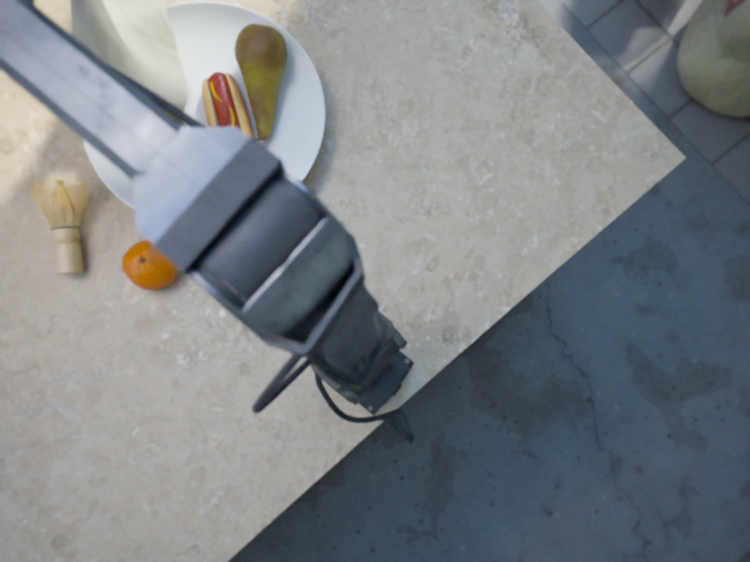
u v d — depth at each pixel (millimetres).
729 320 1572
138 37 810
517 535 1461
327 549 1436
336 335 436
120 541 744
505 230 831
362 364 557
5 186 808
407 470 1473
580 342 1545
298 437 773
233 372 782
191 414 771
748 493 1504
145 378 776
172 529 749
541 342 1540
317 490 1456
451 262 820
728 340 1563
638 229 1601
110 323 785
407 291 810
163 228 375
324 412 779
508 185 841
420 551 1445
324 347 433
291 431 774
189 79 836
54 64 393
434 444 1486
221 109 800
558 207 839
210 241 380
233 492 759
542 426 1506
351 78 856
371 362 584
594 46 1681
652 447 1510
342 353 469
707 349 1557
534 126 857
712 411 1532
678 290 1579
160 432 766
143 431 765
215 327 790
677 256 1594
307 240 391
